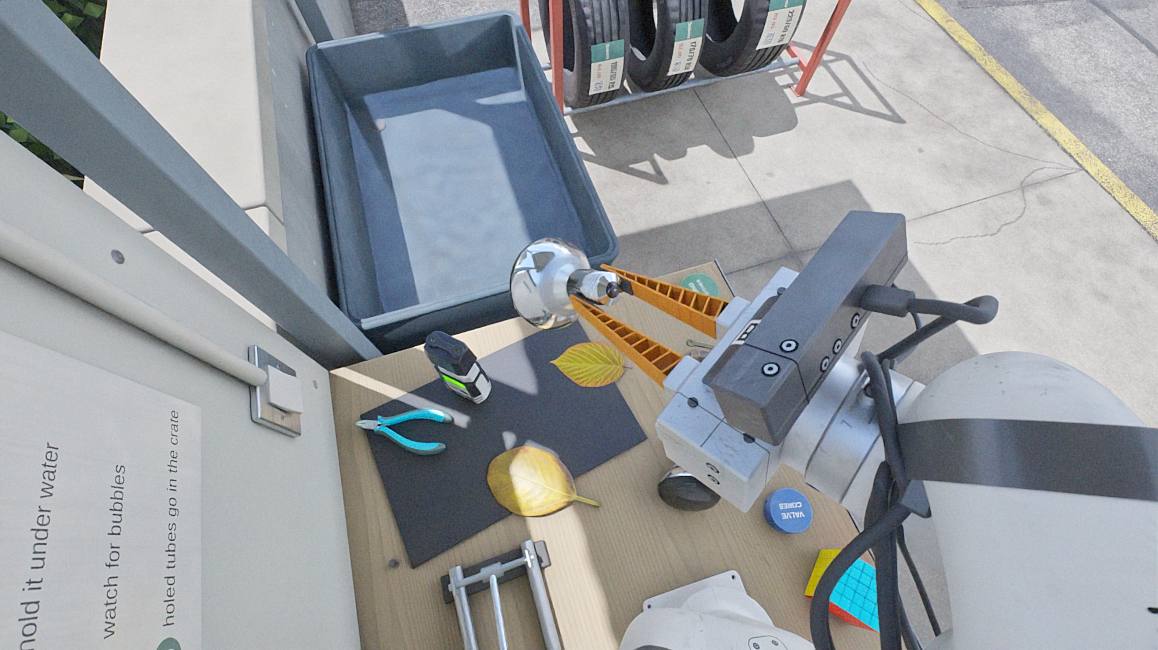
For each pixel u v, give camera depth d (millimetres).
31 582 246
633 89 2295
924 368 1713
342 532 612
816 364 203
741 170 2092
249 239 497
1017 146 2194
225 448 433
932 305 195
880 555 215
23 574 244
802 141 2175
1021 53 2482
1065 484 155
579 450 676
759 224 1969
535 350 739
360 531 629
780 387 189
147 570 315
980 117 2269
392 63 1272
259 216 721
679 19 1710
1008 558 151
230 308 507
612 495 655
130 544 308
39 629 244
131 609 296
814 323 201
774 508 628
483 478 657
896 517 200
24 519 252
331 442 658
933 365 1719
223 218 458
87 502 288
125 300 342
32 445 267
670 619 366
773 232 1954
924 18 2586
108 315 347
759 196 2034
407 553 615
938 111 2280
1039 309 1828
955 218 2007
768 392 187
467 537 625
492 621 589
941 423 181
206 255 478
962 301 1835
